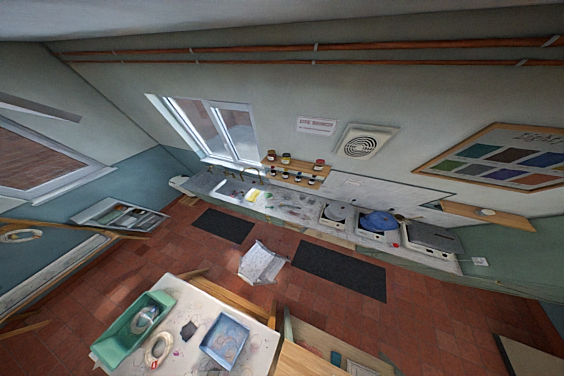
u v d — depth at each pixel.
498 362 1.291
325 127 0.850
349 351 1.228
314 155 1.113
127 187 1.878
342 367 1.167
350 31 0.484
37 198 1.320
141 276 1.831
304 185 1.394
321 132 0.892
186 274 1.421
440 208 1.093
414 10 0.375
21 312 1.502
